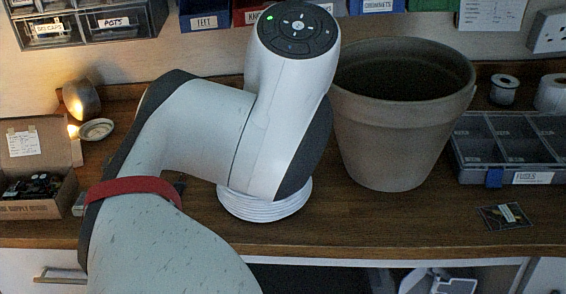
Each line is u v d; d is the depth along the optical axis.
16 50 1.285
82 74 1.287
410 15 1.003
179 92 0.424
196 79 0.441
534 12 0.920
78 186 0.996
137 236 0.262
